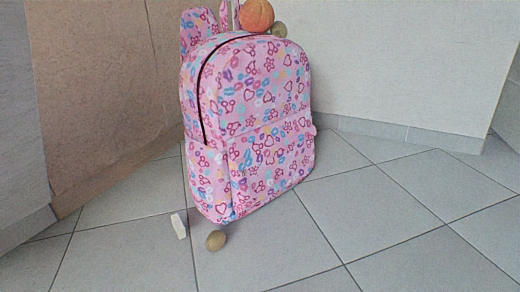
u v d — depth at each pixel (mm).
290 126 698
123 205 744
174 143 1052
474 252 563
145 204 748
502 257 548
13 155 448
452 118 917
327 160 929
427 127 971
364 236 626
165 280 534
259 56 569
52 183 603
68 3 562
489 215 660
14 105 392
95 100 668
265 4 595
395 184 797
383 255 575
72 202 712
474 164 870
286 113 686
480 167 853
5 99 375
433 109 935
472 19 770
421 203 718
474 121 887
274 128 664
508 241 584
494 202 702
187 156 642
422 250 579
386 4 860
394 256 570
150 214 712
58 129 596
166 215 709
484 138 894
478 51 797
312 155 774
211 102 553
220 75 532
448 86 880
